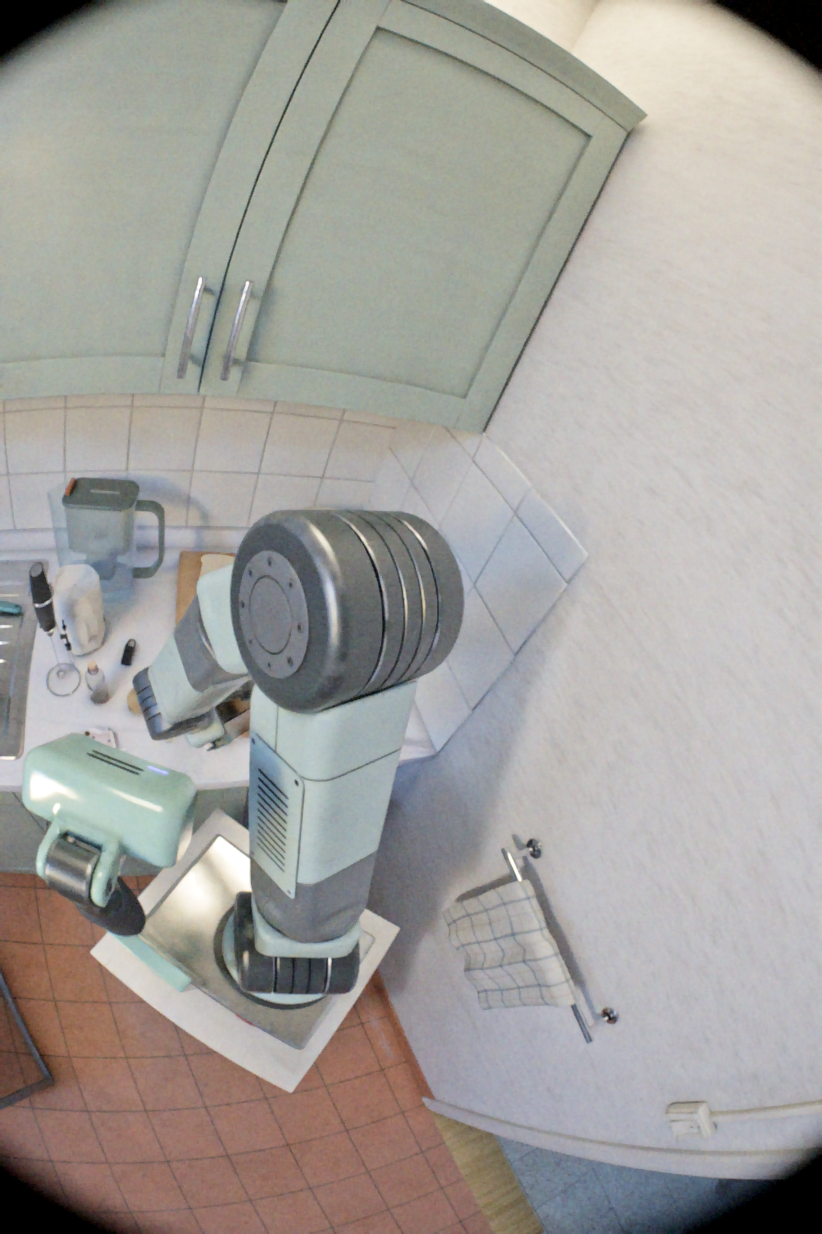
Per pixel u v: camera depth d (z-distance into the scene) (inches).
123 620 35.04
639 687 21.42
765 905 13.27
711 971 14.66
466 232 20.09
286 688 9.21
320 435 40.45
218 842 22.53
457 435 34.13
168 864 7.35
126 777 7.83
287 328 21.91
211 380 22.29
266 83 10.37
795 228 9.80
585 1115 18.04
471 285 22.87
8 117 6.09
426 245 20.28
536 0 11.09
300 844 10.64
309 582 8.30
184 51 7.58
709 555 17.82
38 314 15.07
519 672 29.38
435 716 37.47
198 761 29.97
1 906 36.12
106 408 30.49
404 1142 32.05
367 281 21.18
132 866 43.58
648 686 20.93
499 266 22.21
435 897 37.73
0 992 27.75
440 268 21.60
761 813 14.64
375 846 12.59
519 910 24.46
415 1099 37.76
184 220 15.13
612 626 23.01
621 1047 17.86
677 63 9.62
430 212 18.70
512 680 29.95
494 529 30.94
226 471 39.71
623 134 15.00
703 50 7.69
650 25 8.98
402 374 26.38
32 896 39.69
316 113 12.47
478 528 32.42
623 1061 17.32
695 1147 9.88
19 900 38.24
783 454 13.88
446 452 35.50
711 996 14.10
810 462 12.78
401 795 43.02
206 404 34.21
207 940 18.42
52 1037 27.41
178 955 17.20
